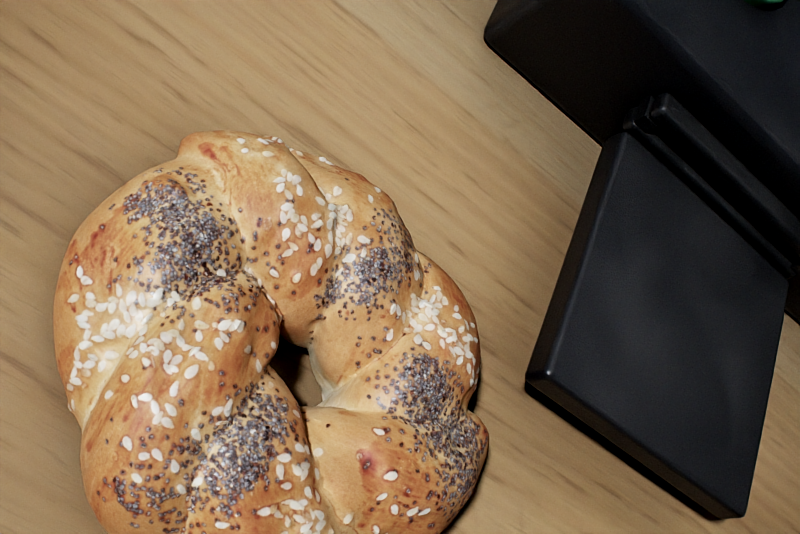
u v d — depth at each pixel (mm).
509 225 237
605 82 241
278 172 171
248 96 202
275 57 209
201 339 154
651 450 217
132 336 154
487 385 220
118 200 164
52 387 164
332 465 163
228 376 153
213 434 151
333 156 211
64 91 179
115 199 165
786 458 279
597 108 250
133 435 146
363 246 176
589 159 260
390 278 177
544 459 224
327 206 174
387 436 169
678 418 224
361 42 224
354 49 222
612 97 244
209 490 150
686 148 238
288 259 169
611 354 216
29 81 175
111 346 155
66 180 175
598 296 218
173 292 157
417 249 218
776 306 258
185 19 198
